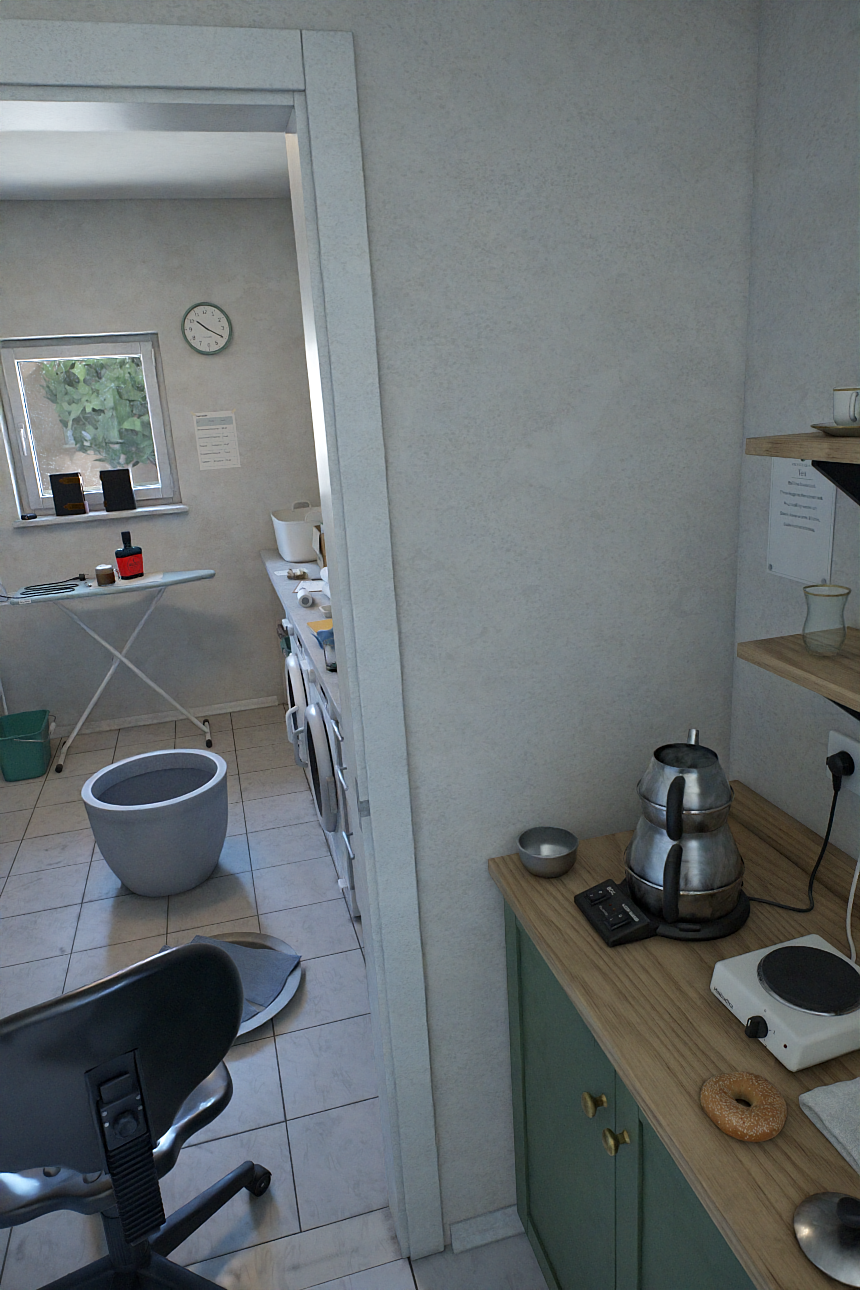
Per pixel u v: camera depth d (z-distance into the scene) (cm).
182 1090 134.8
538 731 148.7
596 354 134.1
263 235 427.4
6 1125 120.7
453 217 123.2
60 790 396.7
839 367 121.1
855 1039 99.9
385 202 120.3
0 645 444.3
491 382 130.8
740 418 143.5
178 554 456.1
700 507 145.8
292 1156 196.3
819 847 135.1
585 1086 124.7
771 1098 92.9
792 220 126.3
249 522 461.5
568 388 134.3
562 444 136.4
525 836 147.3
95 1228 182.0
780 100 125.4
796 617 137.2
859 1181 85.7
